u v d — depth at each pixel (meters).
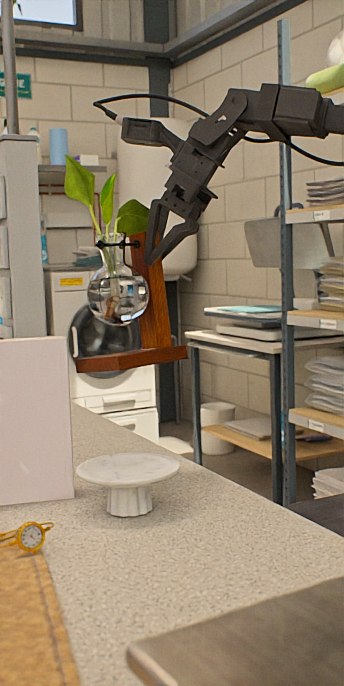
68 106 4.806
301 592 0.408
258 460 4.265
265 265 3.904
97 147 4.914
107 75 4.903
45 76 4.724
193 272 5.065
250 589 0.633
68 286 4.194
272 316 3.356
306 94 0.835
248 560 0.692
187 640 0.361
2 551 0.722
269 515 0.807
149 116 5.058
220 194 4.668
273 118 0.851
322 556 0.696
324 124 0.857
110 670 0.517
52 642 0.549
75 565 0.693
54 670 0.512
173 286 5.238
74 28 4.850
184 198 0.848
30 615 0.591
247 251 4.438
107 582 0.655
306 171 3.876
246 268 4.463
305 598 0.401
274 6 4.115
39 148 4.523
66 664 0.519
